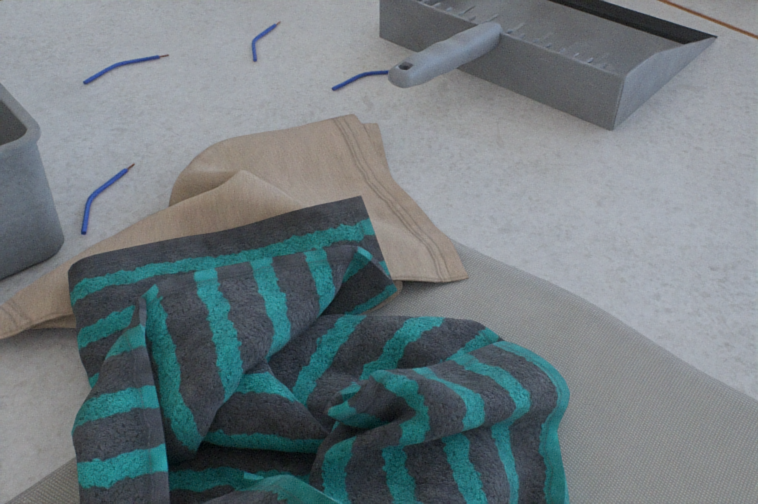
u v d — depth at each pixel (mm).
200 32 707
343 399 335
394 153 564
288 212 450
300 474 354
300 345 386
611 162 560
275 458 361
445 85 641
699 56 688
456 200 522
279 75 649
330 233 447
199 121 592
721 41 711
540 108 616
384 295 417
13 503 346
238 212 452
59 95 617
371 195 520
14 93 618
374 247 446
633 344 424
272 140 533
